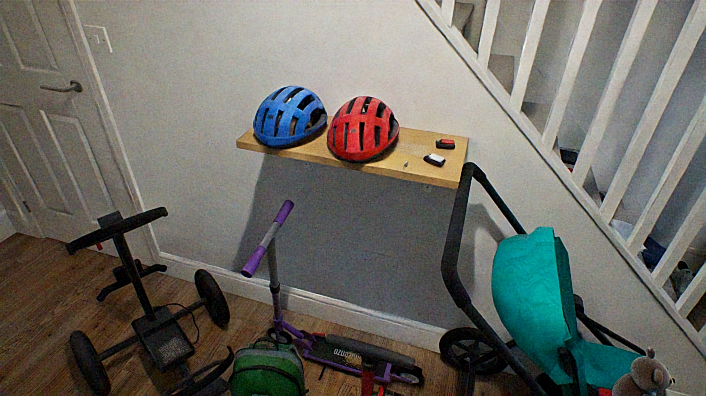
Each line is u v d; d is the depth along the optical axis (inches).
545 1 38.89
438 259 60.24
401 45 44.95
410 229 58.77
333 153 44.46
